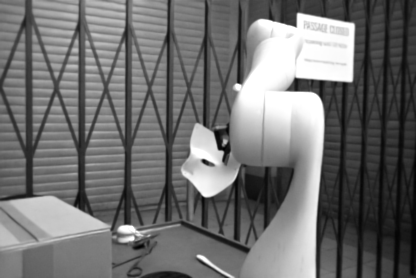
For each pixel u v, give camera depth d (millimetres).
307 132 444
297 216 457
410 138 3262
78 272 704
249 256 491
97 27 3776
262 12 4499
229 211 4148
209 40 1643
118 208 1503
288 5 4428
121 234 1121
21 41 3444
